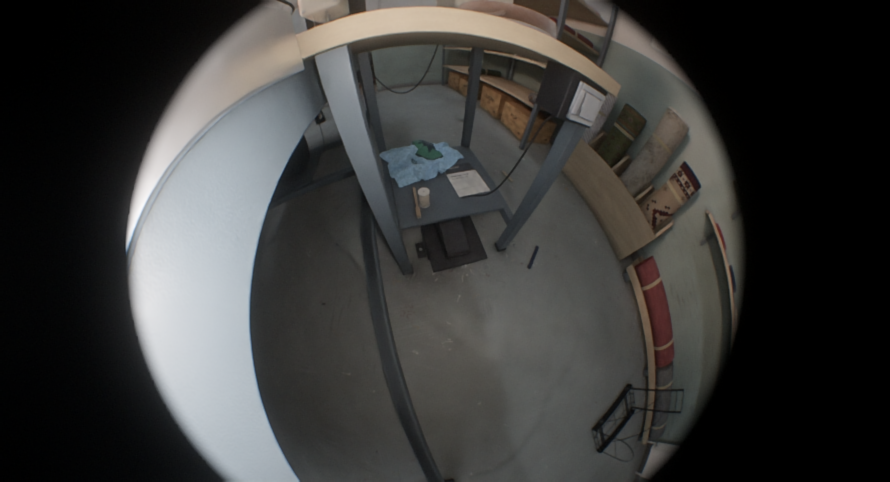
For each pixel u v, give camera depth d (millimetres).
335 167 1104
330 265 783
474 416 517
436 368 611
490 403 540
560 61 97
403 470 375
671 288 436
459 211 653
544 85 177
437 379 591
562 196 1007
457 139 1233
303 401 490
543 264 795
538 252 822
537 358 612
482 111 1569
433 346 648
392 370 440
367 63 347
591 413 433
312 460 316
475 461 403
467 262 658
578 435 383
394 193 691
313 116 136
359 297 724
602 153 719
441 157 712
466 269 784
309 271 767
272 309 669
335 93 129
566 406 488
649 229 513
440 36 116
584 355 591
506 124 1381
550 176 382
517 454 399
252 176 60
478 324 685
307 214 920
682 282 335
